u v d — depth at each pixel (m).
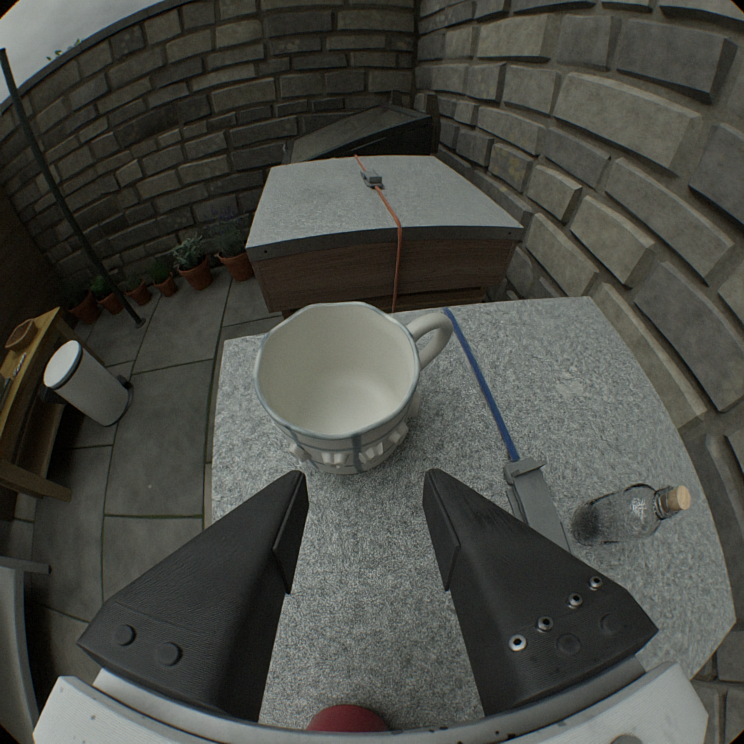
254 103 1.023
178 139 1.035
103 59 0.455
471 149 0.845
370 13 0.704
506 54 0.463
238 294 1.625
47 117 0.499
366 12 0.698
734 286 0.207
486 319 0.304
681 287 0.312
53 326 0.877
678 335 0.334
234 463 0.210
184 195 1.323
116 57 0.485
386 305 0.594
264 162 1.318
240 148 1.221
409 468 0.212
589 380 0.259
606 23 0.168
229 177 1.340
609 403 0.242
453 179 0.588
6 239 0.737
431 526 0.082
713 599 0.100
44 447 0.784
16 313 0.917
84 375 0.870
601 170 0.406
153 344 1.402
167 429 1.108
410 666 0.127
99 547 0.748
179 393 1.219
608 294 0.493
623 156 0.341
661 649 0.093
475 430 0.230
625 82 0.238
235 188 1.406
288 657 0.128
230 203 1.476
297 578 0.163
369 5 0.667
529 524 0.170
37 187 0.776
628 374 0.264
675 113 0.181
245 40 0.710
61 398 0.808
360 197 0.496
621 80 0.243
